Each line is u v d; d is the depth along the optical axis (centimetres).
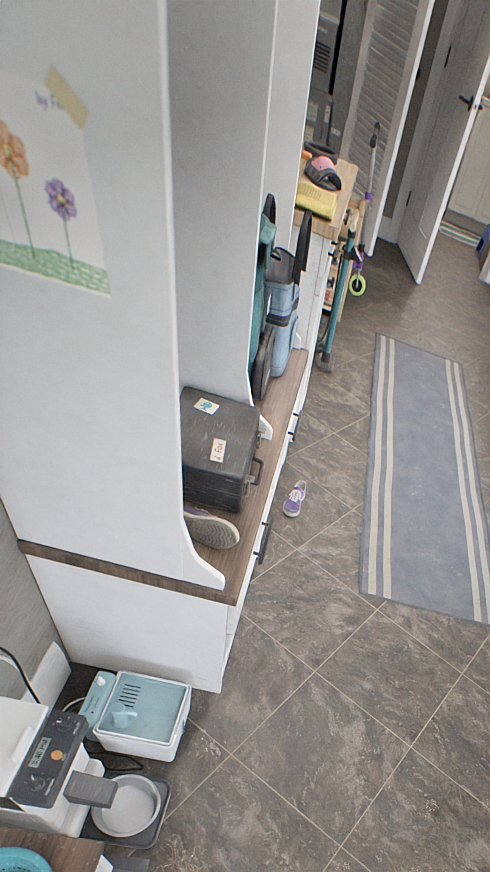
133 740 112.6
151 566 96.1
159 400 67.2
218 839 117.8
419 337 321.4
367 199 282.6
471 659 175.4
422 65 334.4
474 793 145.6
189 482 106.9
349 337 290.4
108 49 41.5
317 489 202.7
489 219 503.5
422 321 338.3
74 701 125.1
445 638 177.3
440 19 317.8
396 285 362.0
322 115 438.1
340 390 253.0
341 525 194.7
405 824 133.9
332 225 141.5
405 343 308.4
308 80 116.0
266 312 136.2
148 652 123.6
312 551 181.7
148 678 121.6
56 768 85.7
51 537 91.9
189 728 130.8
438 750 150.2
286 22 109.2
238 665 145.8
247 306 106.8
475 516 225.3
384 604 177.7
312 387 246.4
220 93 81.0
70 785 100.5
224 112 82.7
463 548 209.3
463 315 369.1
